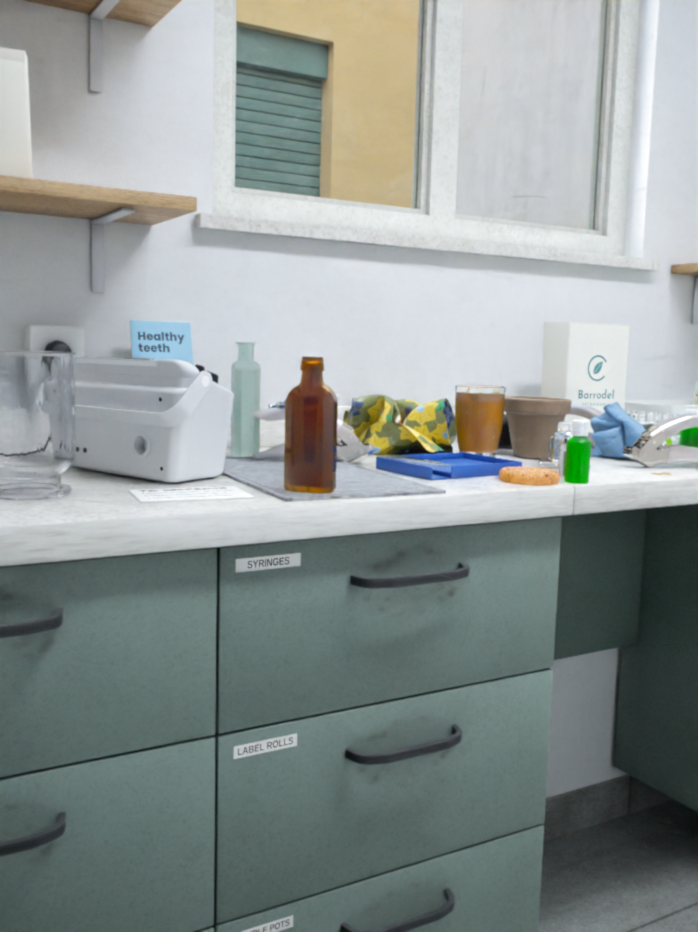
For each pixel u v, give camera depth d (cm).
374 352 169.2
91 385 120.0
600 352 174.5
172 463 112.5
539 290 187.0
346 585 108.5
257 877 107.3
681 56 198.8
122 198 123.2
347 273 164.3
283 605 104.5
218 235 151.4
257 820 106.3
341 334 165.2
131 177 143.1
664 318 206.1
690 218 206.3
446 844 121.4
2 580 88.6
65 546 89.3
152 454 114.1
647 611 203.1
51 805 93.8
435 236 179.3
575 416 173.8
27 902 93.8
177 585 97.8
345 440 136.7
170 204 126.6
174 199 126.8
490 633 120.7
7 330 136.8
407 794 117.0
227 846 104.7
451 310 176.7
